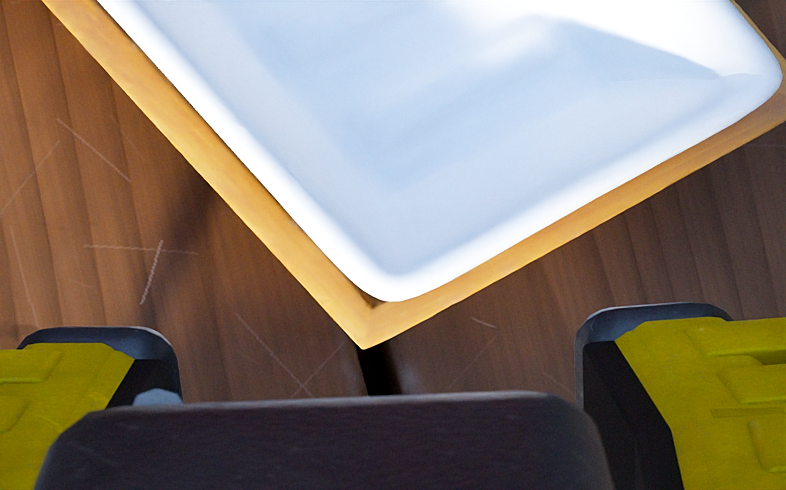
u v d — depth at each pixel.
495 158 0.353
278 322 0.374
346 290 0.339
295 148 0.333
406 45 0.358
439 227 0.336
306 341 0.374
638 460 0.150
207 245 0.373
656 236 0.385
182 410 0.084
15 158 0.369
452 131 0.358
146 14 0.324
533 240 0.344
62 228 0.369
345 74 0.356
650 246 0.385
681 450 0.149
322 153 0.345
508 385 0.379
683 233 0.386
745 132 0.351
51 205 0.369
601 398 0.166
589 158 0.337
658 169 0.348
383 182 0.355
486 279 0.343
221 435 0.081
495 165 0.350
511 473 0.077
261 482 0.077
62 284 0.369
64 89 0.371
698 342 0.167
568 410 0.083
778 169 0.389
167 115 0.337
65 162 0.370
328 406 0.084
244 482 0.077
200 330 0.372
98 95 0.372
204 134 0.338
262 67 0.352
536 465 0.077
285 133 0.335
